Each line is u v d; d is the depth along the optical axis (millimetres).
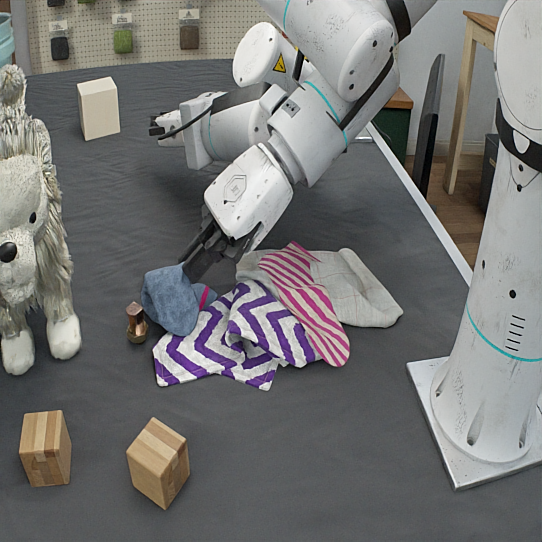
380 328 716
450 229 2585
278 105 697
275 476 528
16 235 454
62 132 1215
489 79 3120
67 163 1078
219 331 682
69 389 597
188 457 540
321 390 625
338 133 642
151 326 696
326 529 481
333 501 507
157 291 649
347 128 646
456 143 2742
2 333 598
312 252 850
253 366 646
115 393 600
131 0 2564
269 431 574
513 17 381
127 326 693
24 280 462
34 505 469
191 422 577
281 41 764
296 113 634
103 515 474
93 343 662
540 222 414
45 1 2465
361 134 1231
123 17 2555
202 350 654
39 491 483
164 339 652
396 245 882
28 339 618
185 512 488
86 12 2544
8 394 578
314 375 644
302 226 913
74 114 1312
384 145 1226
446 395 569
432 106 1856
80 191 981
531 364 477
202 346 658
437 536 472
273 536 474
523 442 532
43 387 594
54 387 596
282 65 765
